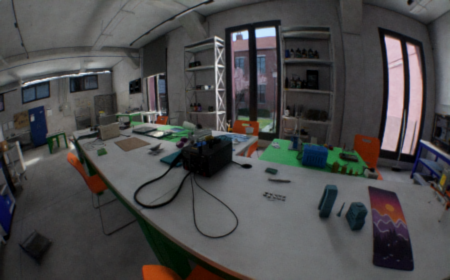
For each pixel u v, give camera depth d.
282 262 0.315
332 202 0.428
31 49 1.371
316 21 2.030
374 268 0.168
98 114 6.326
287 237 0.401
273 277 0.273
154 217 0.505
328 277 0.222
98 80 6.440
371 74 1.756
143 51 4.792
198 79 3.923
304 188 0.654
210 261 0.350
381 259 0.178
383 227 0.283
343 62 2.036
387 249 0.194
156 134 1.831
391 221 0.284
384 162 1.929
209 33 3.355
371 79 1.786
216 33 3.260
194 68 3.379
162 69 4.436
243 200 0.615
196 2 2.503
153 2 1.999
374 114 1.924
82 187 1.714
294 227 0.437
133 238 1.084
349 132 2.293
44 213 0.927
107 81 6.952
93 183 1.174
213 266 0.365
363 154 1.342
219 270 0.356
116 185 0.690
